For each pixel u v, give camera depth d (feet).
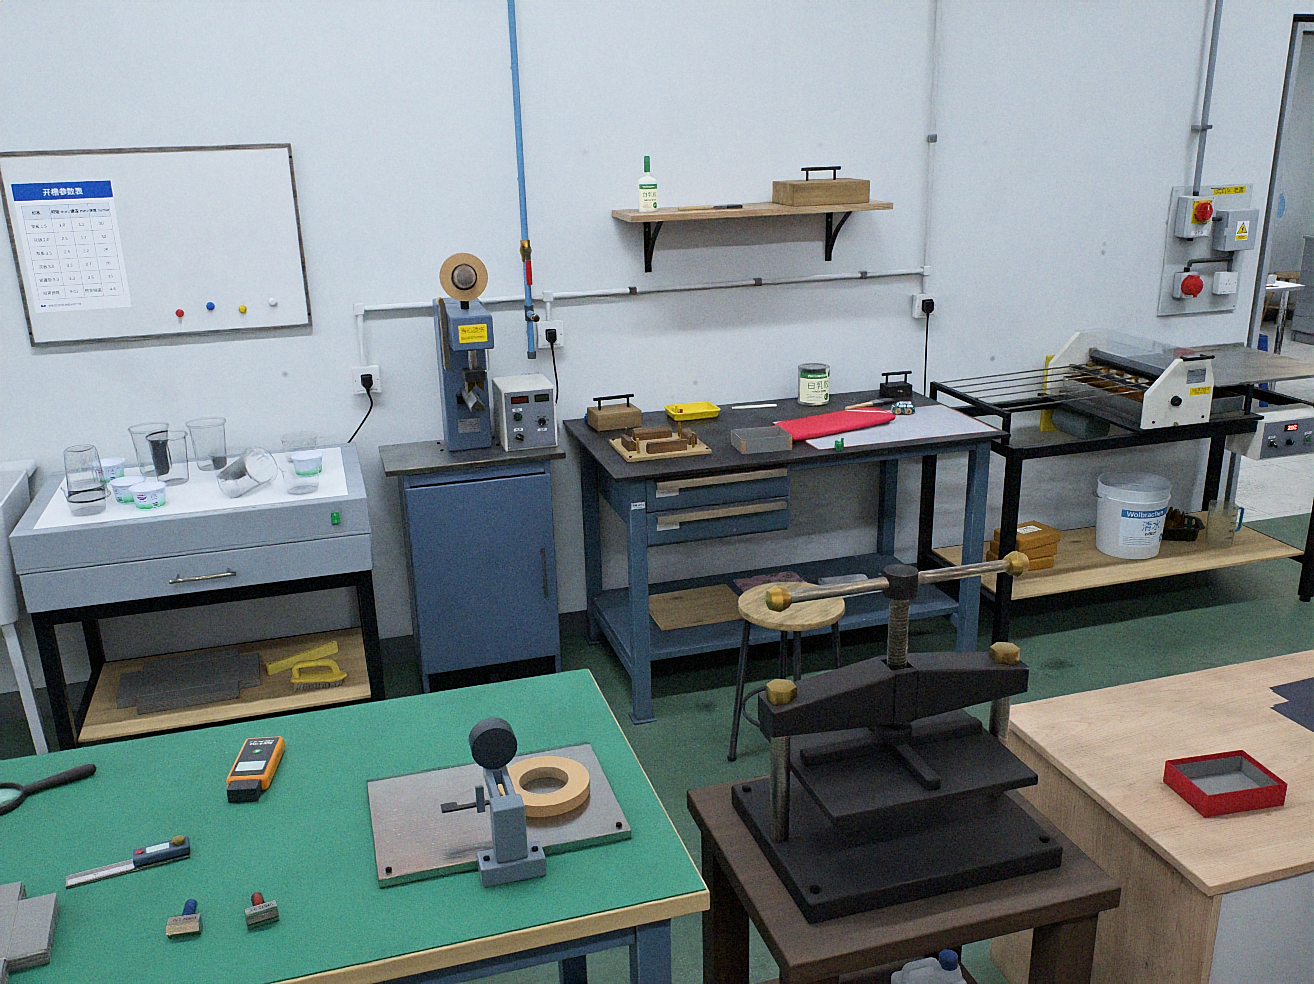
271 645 12.441
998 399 14.643
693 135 12.506
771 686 5.896
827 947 5.566
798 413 13.059
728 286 13.077
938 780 5.821
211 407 11.916
